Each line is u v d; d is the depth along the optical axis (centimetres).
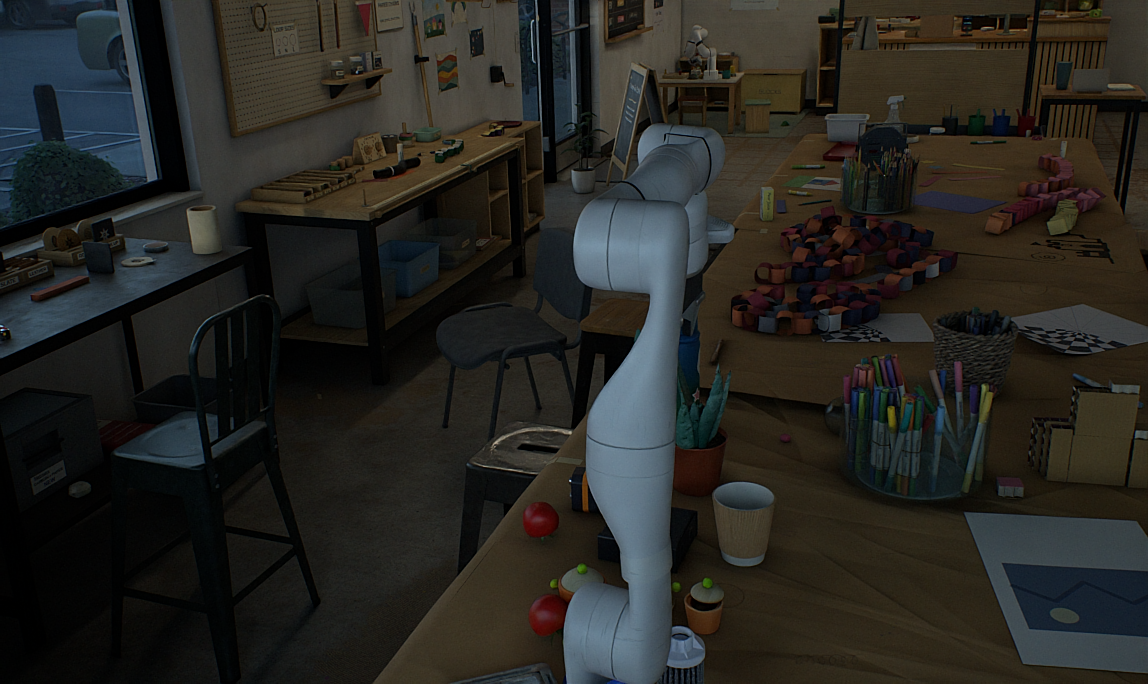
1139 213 741.4
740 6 1183.3
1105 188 425.5
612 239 105.7
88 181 796.2
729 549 184.1
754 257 354.9
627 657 114.8
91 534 384.3
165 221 451.3
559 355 408.7
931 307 304.1
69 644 325.6
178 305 462.9
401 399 484.7
